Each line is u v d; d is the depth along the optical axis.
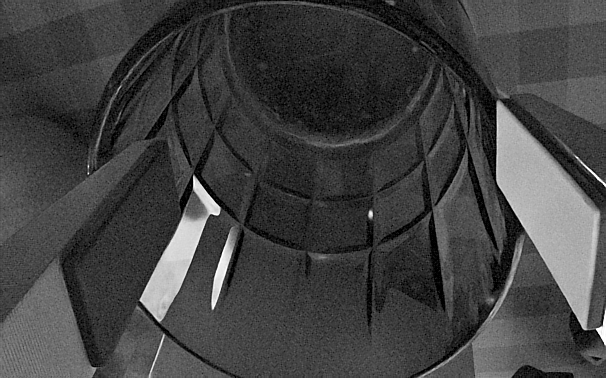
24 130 0.170
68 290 0.052
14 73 0.199
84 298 0.051
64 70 0.194
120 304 0.059
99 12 0.178
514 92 0.164
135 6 0.175
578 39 0.150
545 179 0.054
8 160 0.160
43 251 0.051
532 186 0.059
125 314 0.060
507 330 0.220
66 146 0.177
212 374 0.166
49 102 0.203
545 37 0.152
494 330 0.221
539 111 0.063
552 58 0.155
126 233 0.062
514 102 0.069
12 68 0.198
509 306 0.212
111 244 0.058
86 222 0.056
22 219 0.157
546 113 0.062
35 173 0.162
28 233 0.056
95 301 0.053
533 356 0.225
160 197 0.074
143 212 0.068
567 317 0.209
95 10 0.178
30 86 0.201
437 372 0.191
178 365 0.164
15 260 0.050
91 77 0.193
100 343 0.053
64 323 0.050
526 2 0.148
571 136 0.054
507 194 0.069
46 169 0.165
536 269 0.199
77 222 0.056
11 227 0.155
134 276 0.063
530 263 0.198
